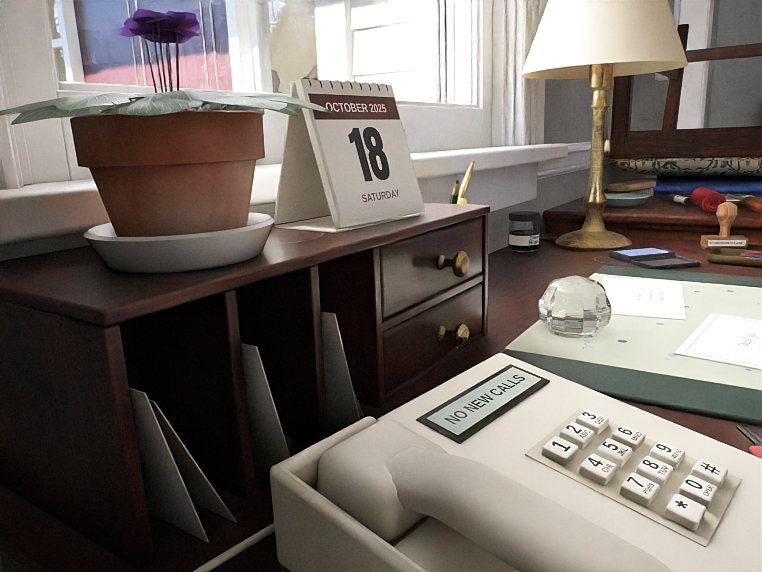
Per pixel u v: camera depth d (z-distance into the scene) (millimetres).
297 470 264
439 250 486
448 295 511
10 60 393
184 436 348
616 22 845
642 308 636
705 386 440
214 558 274
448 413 313
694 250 949
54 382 282
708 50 1538
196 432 341
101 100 254
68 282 297
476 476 226
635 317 611
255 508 322
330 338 374
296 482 252
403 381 460
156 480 294
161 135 284
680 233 1076
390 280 429
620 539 204
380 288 418
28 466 322
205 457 341
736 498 267
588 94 1446
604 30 848
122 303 253
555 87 1244
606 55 843
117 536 281
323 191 489
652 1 854
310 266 354
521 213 975
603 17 850
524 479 269
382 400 436
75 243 414
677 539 240
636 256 872
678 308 632
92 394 264
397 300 440
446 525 243
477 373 362
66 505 306
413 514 245
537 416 320
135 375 364
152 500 310
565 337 560
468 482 223
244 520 312
